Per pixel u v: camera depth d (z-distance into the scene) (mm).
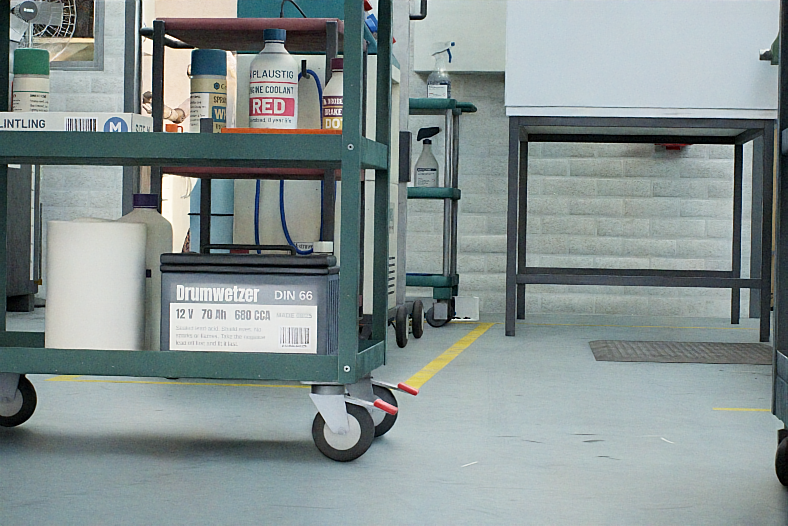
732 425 3740
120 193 8663
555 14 6612
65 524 2383
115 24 8651
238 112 5257
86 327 3135
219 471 2918
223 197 5442
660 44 6580
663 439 3457
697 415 3931
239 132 3061
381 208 3450
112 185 8666
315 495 2679
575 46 6608
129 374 3061
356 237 3015
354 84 3011
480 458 3140
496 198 8480
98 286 3135
